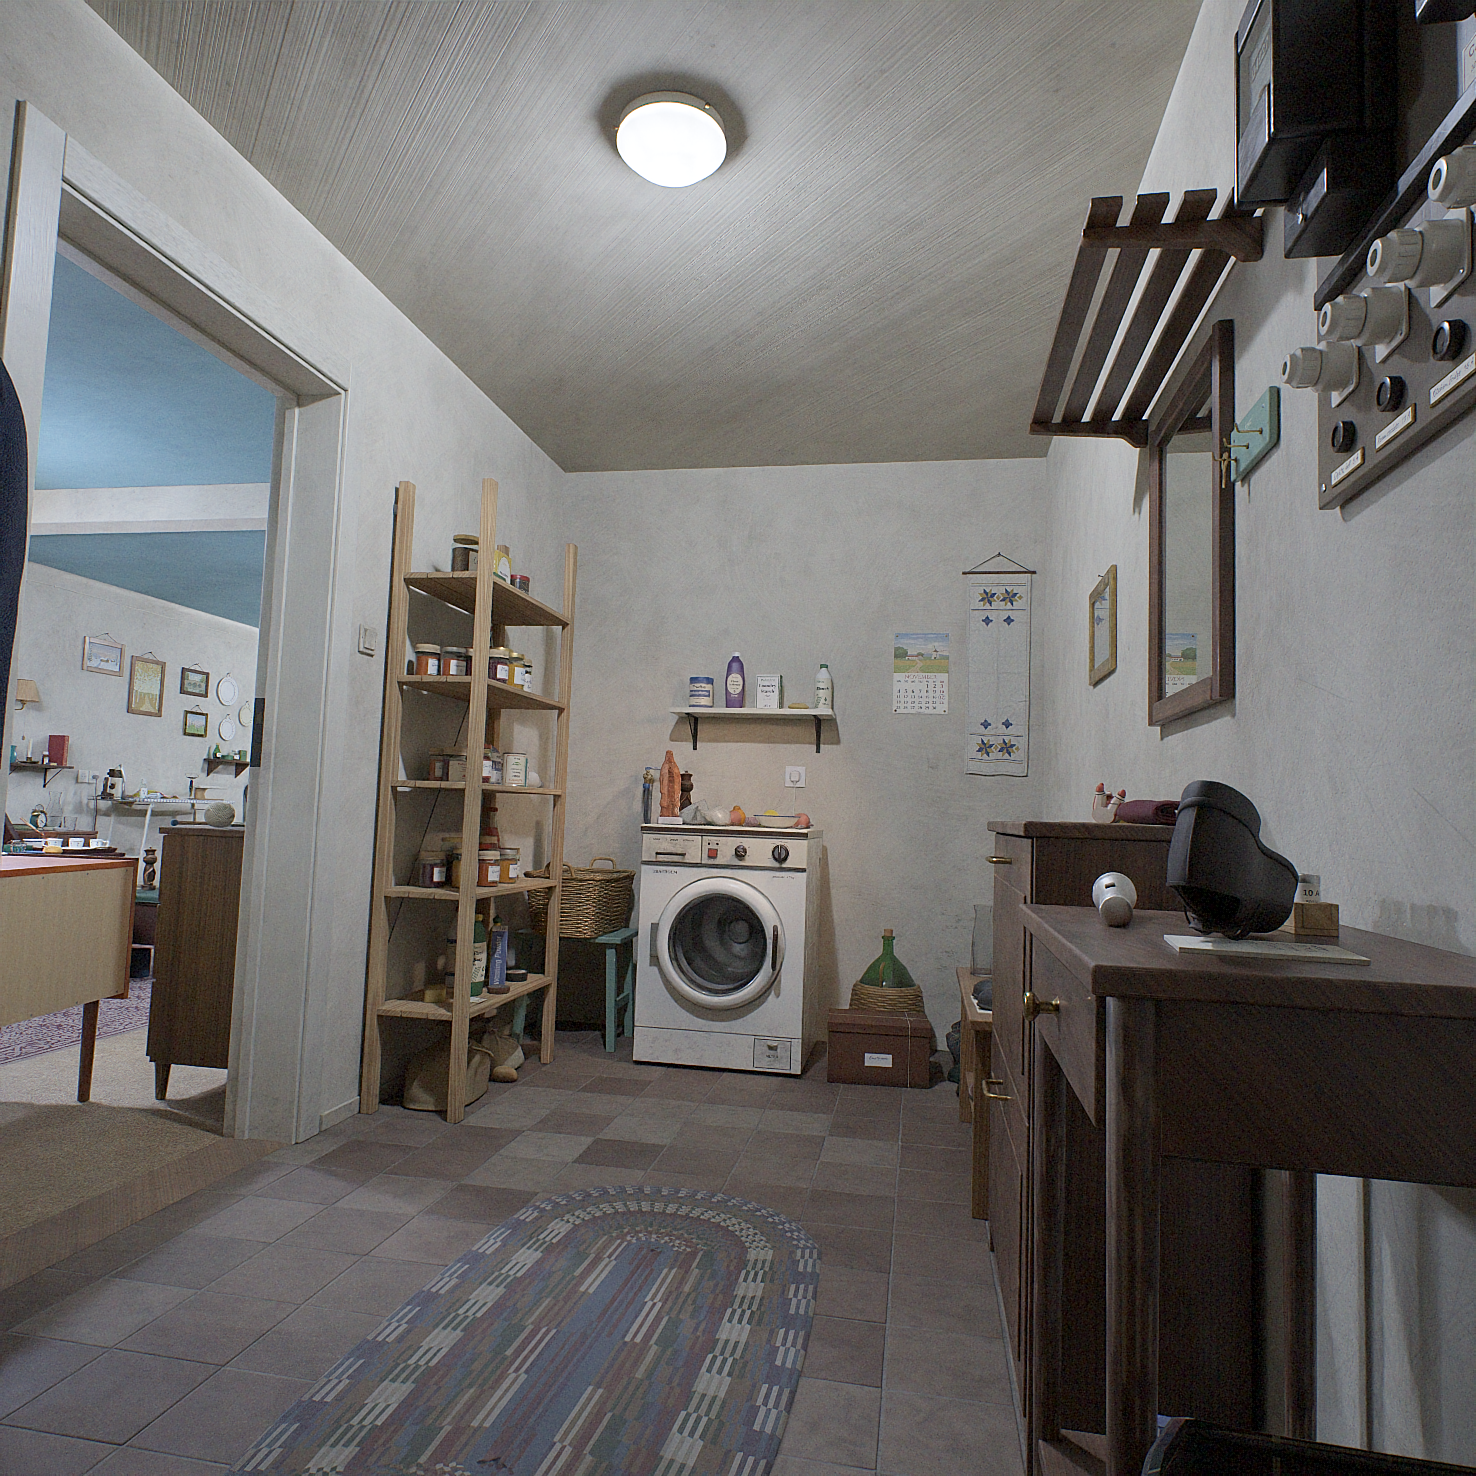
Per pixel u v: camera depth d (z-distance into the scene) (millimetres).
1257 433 1399
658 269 2733
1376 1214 1020
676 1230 2126
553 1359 1610
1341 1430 1092
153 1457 1345
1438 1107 662
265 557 2731
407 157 2297
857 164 2265
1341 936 935
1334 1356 1114
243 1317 1715
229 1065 2629
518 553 3929
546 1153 2585
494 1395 1504
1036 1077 1137
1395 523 1011
